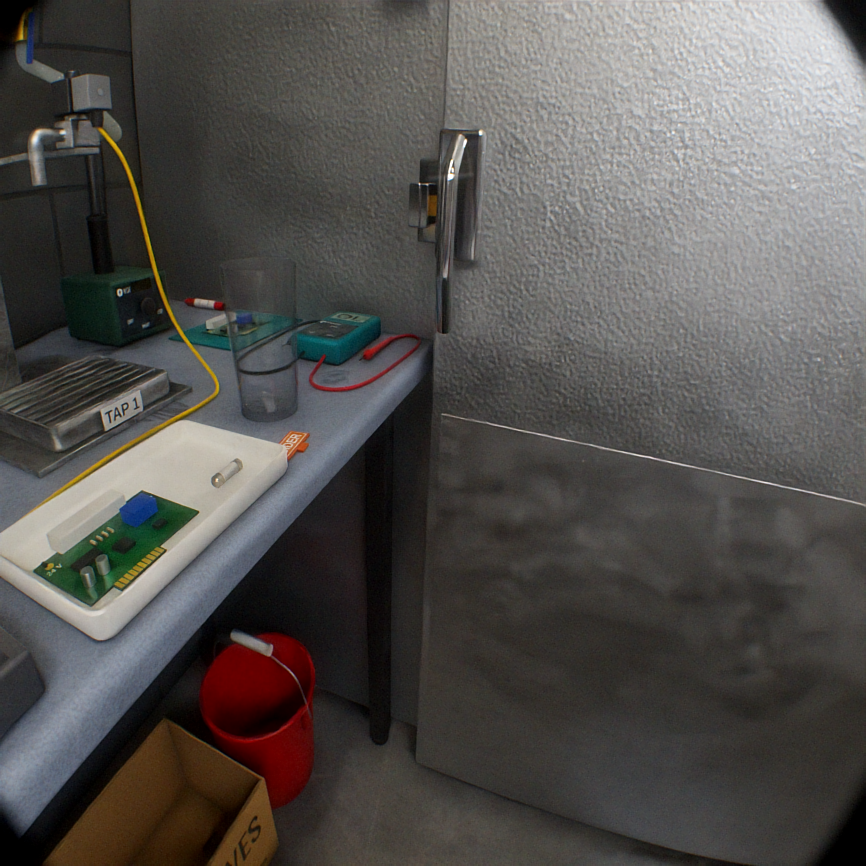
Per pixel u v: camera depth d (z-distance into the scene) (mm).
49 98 661
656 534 665
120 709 246
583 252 579
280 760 884
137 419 482
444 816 954
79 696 225
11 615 259
